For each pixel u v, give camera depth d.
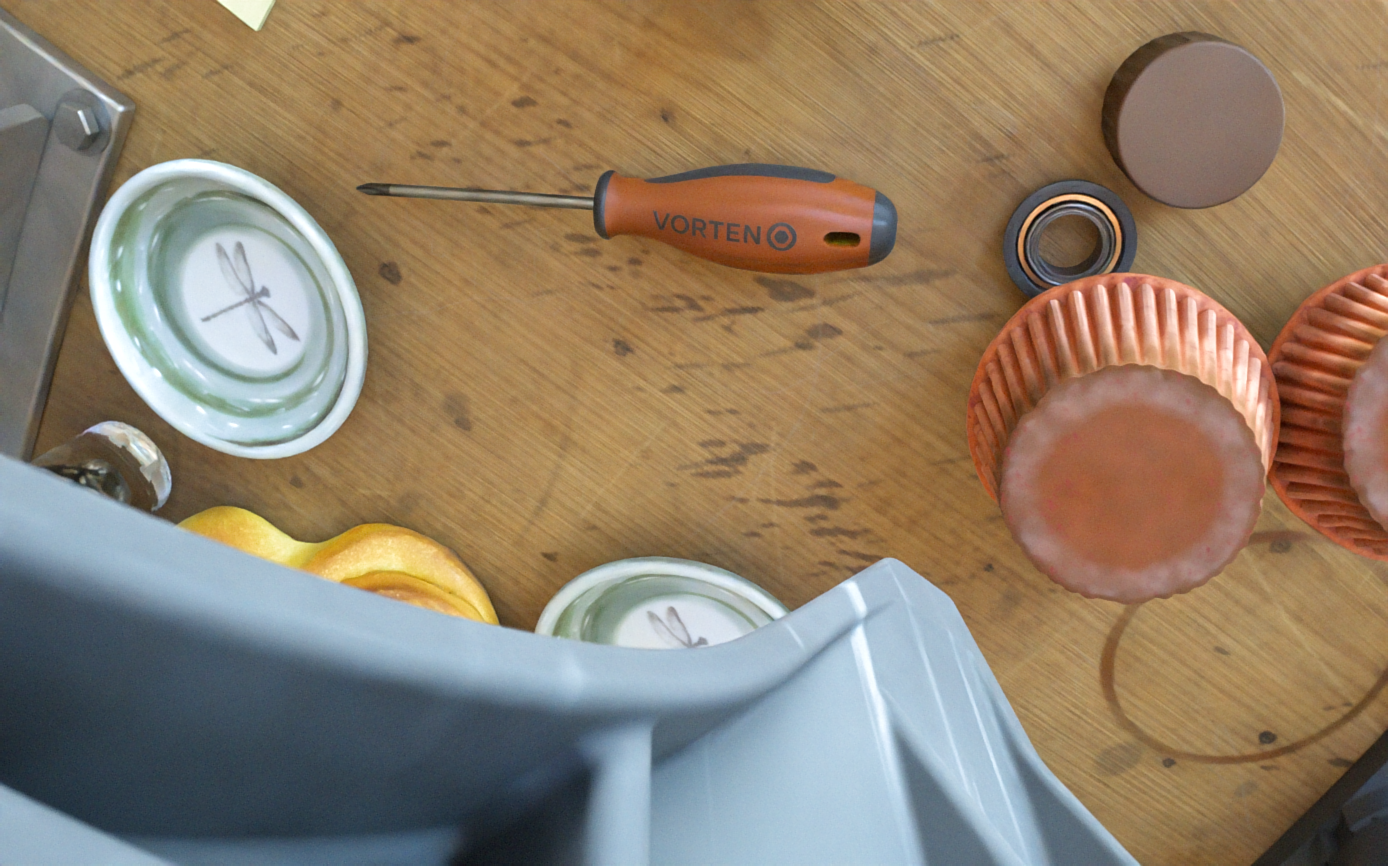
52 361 0.320
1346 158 0.228
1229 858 0.349
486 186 0.270
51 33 0.267
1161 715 0.320
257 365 0.301
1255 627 0.298
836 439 0.290
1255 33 0.219
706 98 0.249
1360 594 0.286
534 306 0.285
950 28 0.231
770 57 0.242
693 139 0.255
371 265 0.287
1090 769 0.337
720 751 0.064
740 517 0.308
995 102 0.238
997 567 0.302
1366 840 0.303
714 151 0.255
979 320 0.266
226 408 0.304
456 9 0.248
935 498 0.294
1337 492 0.205
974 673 0.105
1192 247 0.246
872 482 0.295
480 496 0.321
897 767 0.078
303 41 0.257
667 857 0.053
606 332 0.285
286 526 0.342
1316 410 0.208
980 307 0.264
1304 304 0.228
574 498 0.315
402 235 0.281
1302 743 0.317
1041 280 0.256
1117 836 0.352
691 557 0.319
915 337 0.271
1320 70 0.220
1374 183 0.229
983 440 0.234
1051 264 0.255
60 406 0.335
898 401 0.281
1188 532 0.198
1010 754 0.096
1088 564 0.208
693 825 0.057
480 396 0.303
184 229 0.281
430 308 0.291
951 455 0.286
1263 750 0.321
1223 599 0.295
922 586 0.114
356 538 0.319
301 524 0.341
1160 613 0.301
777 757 0.068
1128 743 0.329
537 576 0.333
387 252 0.284
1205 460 0.192
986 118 0.240
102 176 0.279
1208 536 0.197
